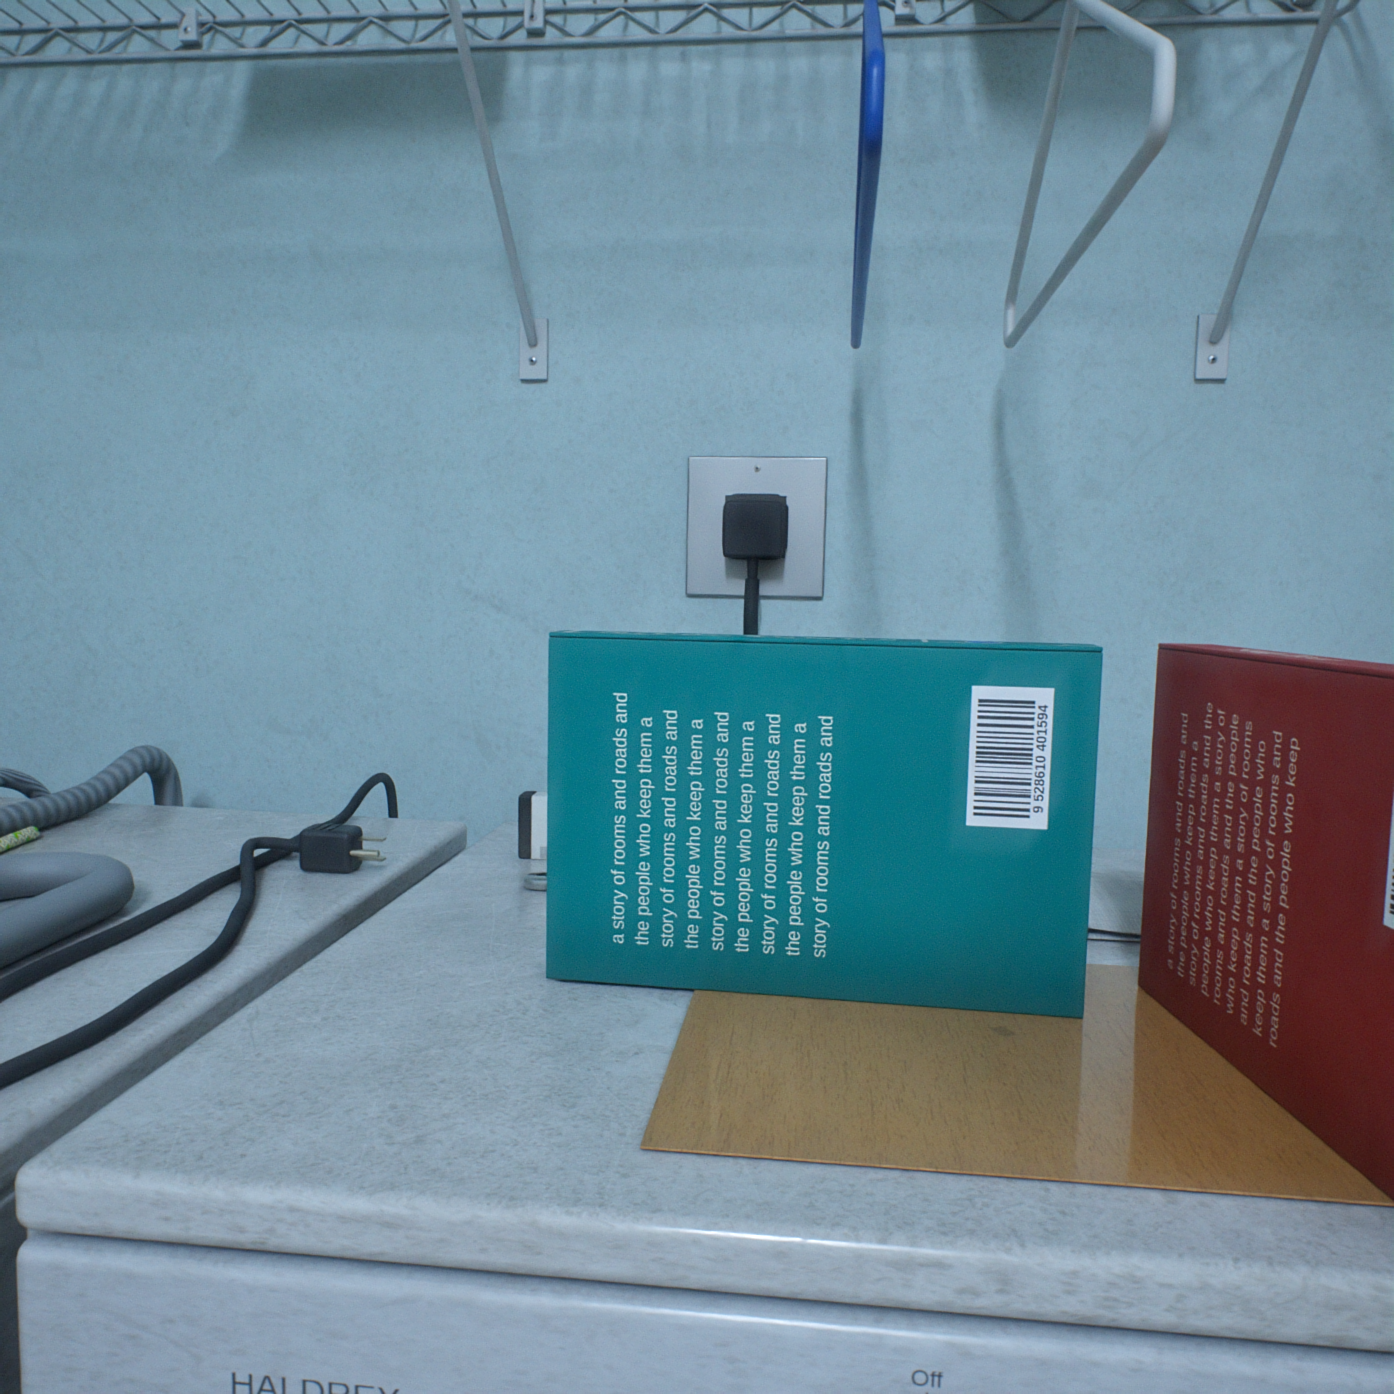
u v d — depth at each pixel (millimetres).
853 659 508
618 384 999
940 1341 334
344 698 1054
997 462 968
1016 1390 332
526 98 985
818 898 520
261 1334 359
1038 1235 339
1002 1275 332
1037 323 954
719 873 526
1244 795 453
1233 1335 327
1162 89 456
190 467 1050
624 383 998
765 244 973
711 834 525
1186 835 502
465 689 1040
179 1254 364
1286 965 421
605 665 526
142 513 1060
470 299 1007
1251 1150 390
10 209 1048
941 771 506
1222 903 469
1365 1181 370
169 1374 364
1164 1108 420
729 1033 482
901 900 514
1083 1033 490
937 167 952
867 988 520
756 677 515
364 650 1047
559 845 537
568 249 993
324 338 1025
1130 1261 329
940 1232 340
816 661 510
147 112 1025
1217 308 937
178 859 765
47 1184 365
